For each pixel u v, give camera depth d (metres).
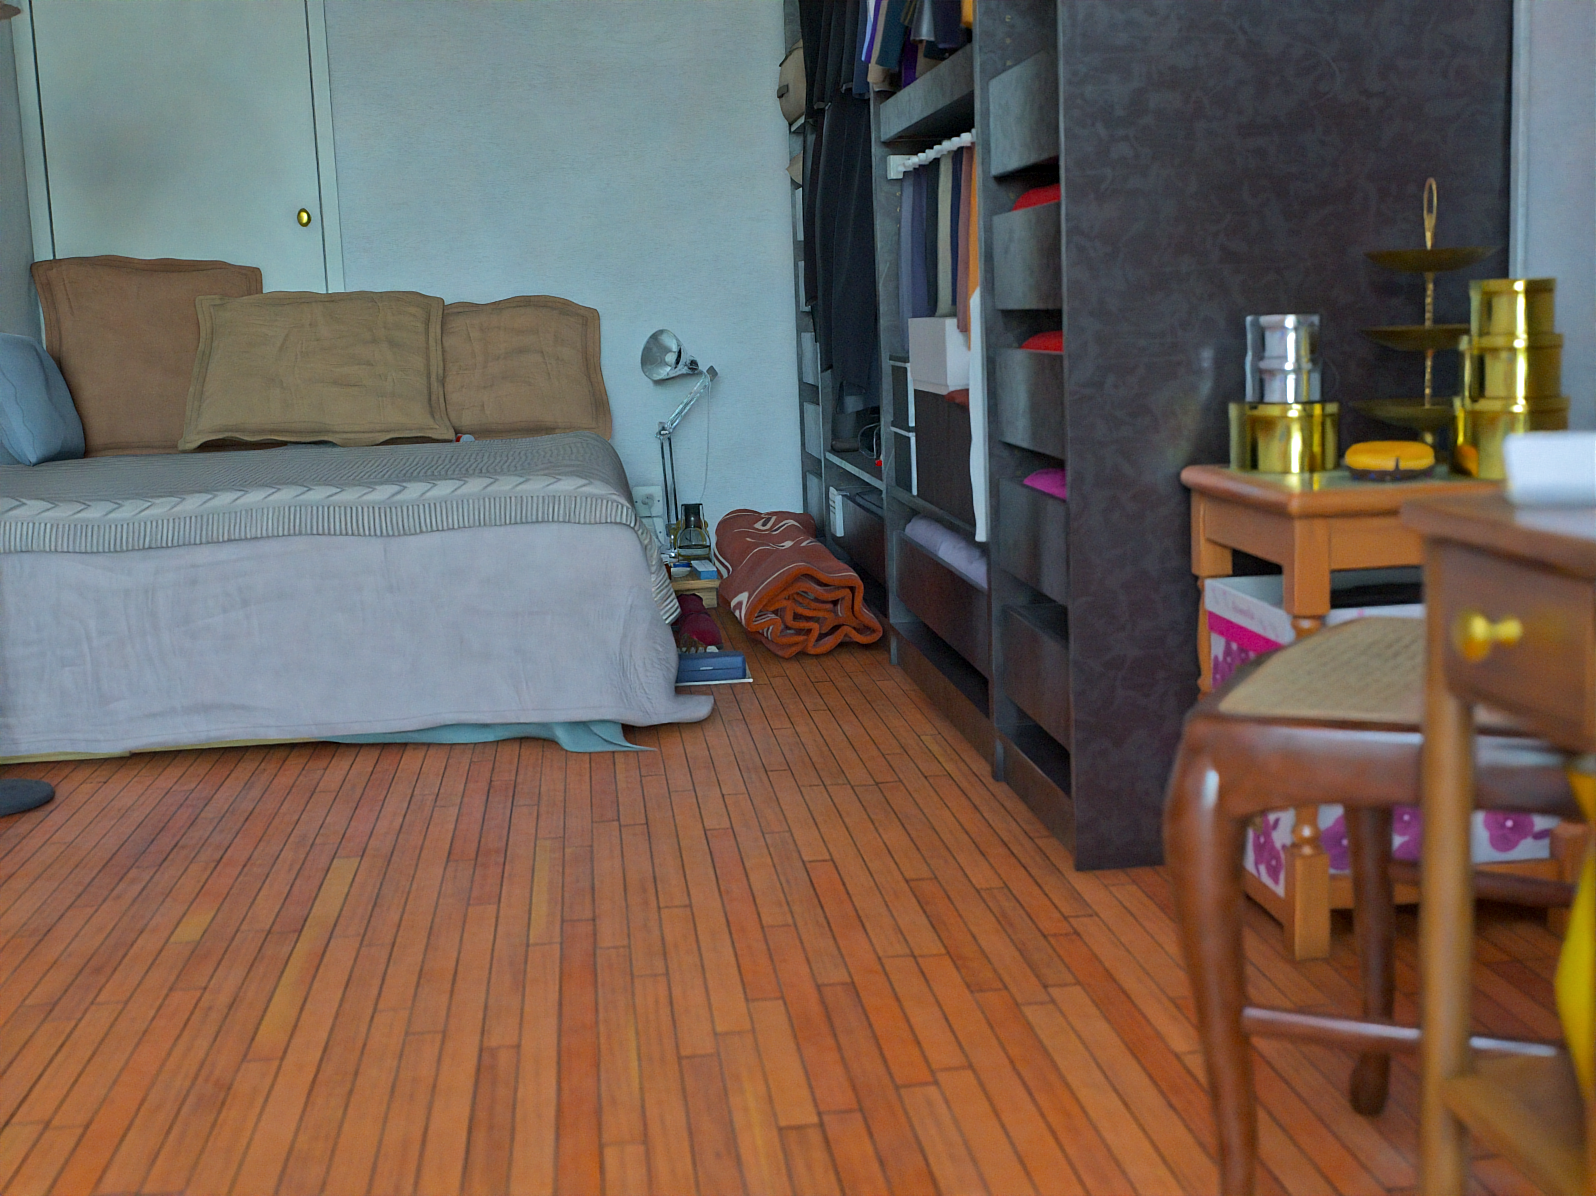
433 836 2.766
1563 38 2.273
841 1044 1.929
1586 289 2.252
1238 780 1.294
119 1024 2.065
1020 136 2.597
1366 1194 1.567
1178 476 2.413
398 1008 2.079
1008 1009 2.005
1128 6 2.322
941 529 3.549
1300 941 2.108
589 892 2.468
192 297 5.005
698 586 4.725
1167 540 2.423
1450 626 1.024
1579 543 0.868
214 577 3.269
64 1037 2.033
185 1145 1.751
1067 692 2.508
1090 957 2.153
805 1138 1.715
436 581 3.304
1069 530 2.410
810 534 4.873
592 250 5.232
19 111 5.009
